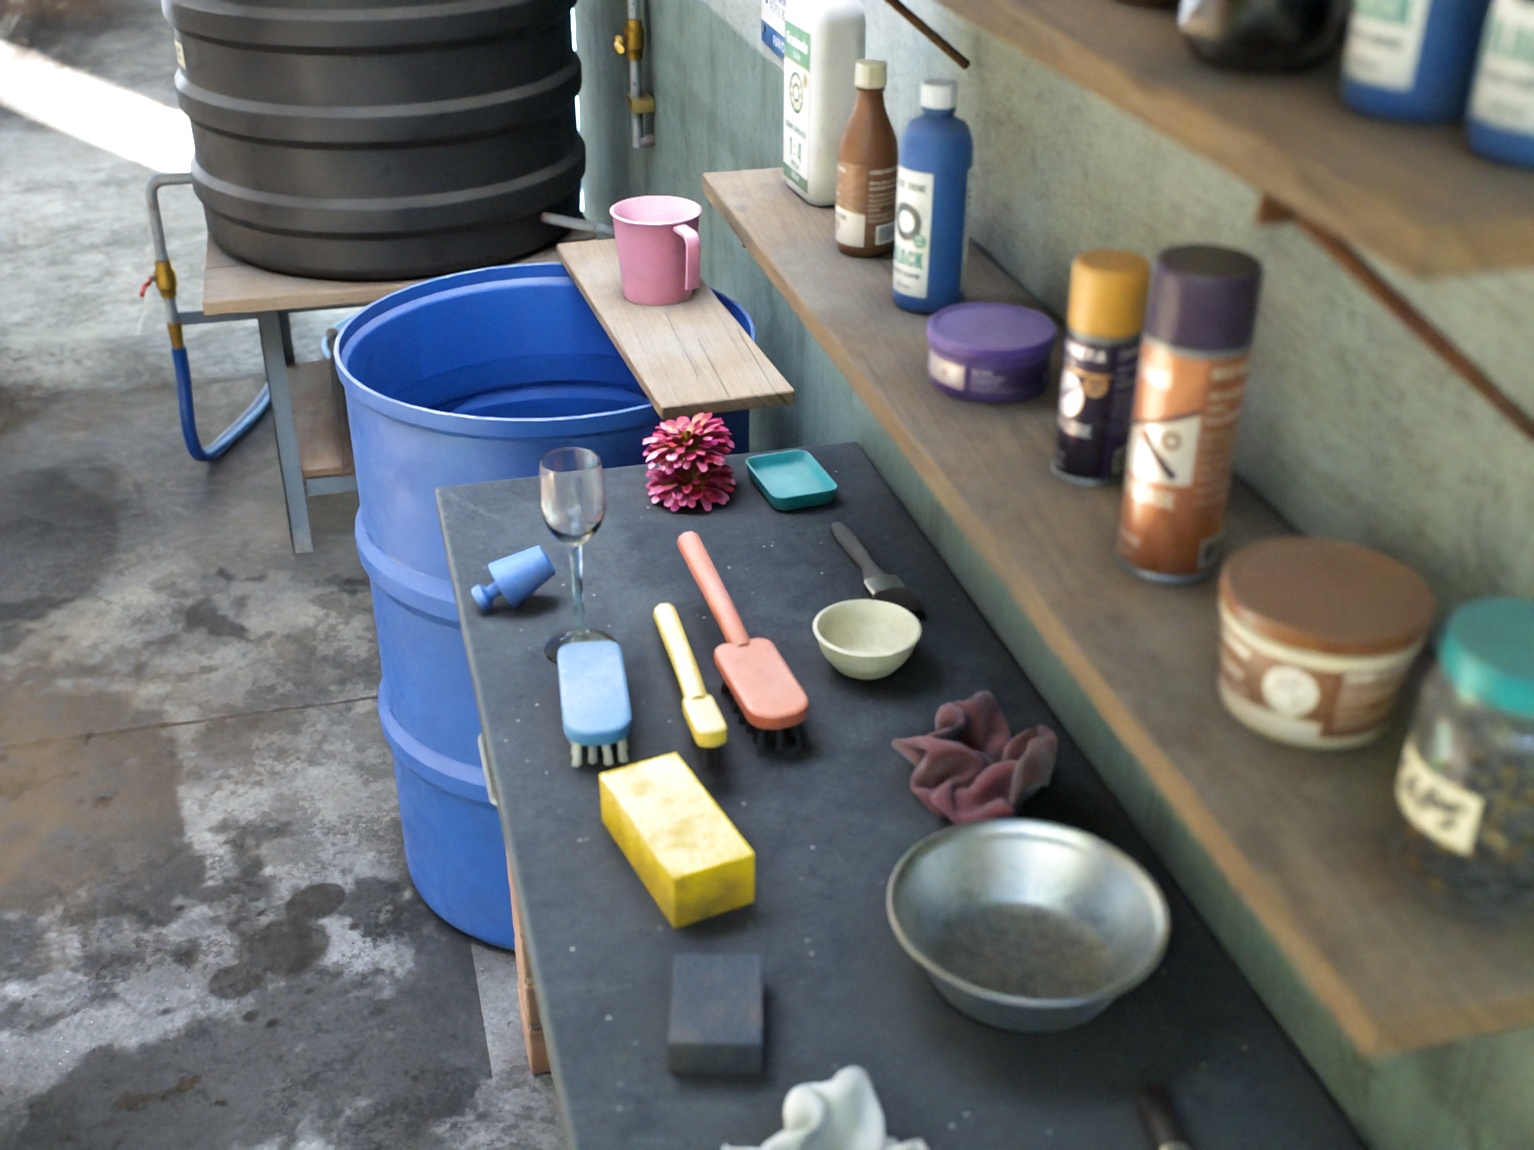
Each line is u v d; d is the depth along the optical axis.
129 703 3.042
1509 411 0.849
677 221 2.228
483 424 2.021
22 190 5.685
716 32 2.529
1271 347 1.121
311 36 2.957
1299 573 0.915
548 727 1.534
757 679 1.520
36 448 3.954
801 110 1.680
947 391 1.299
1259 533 1.109
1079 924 1.300
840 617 1.643
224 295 3.155
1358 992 0.742
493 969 2.456
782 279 1.534
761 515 1.895
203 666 3.149
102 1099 2.237
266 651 3.196
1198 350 0.974
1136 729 0.920
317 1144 2.175
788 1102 1.107
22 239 5.246
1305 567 0.920
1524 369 0.882
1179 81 0.814
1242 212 1.136
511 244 3.283
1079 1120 1.140
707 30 2.584
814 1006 1.231
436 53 3.026
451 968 2.456
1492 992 0.742
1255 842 0.831
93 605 3.338
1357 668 0.865
